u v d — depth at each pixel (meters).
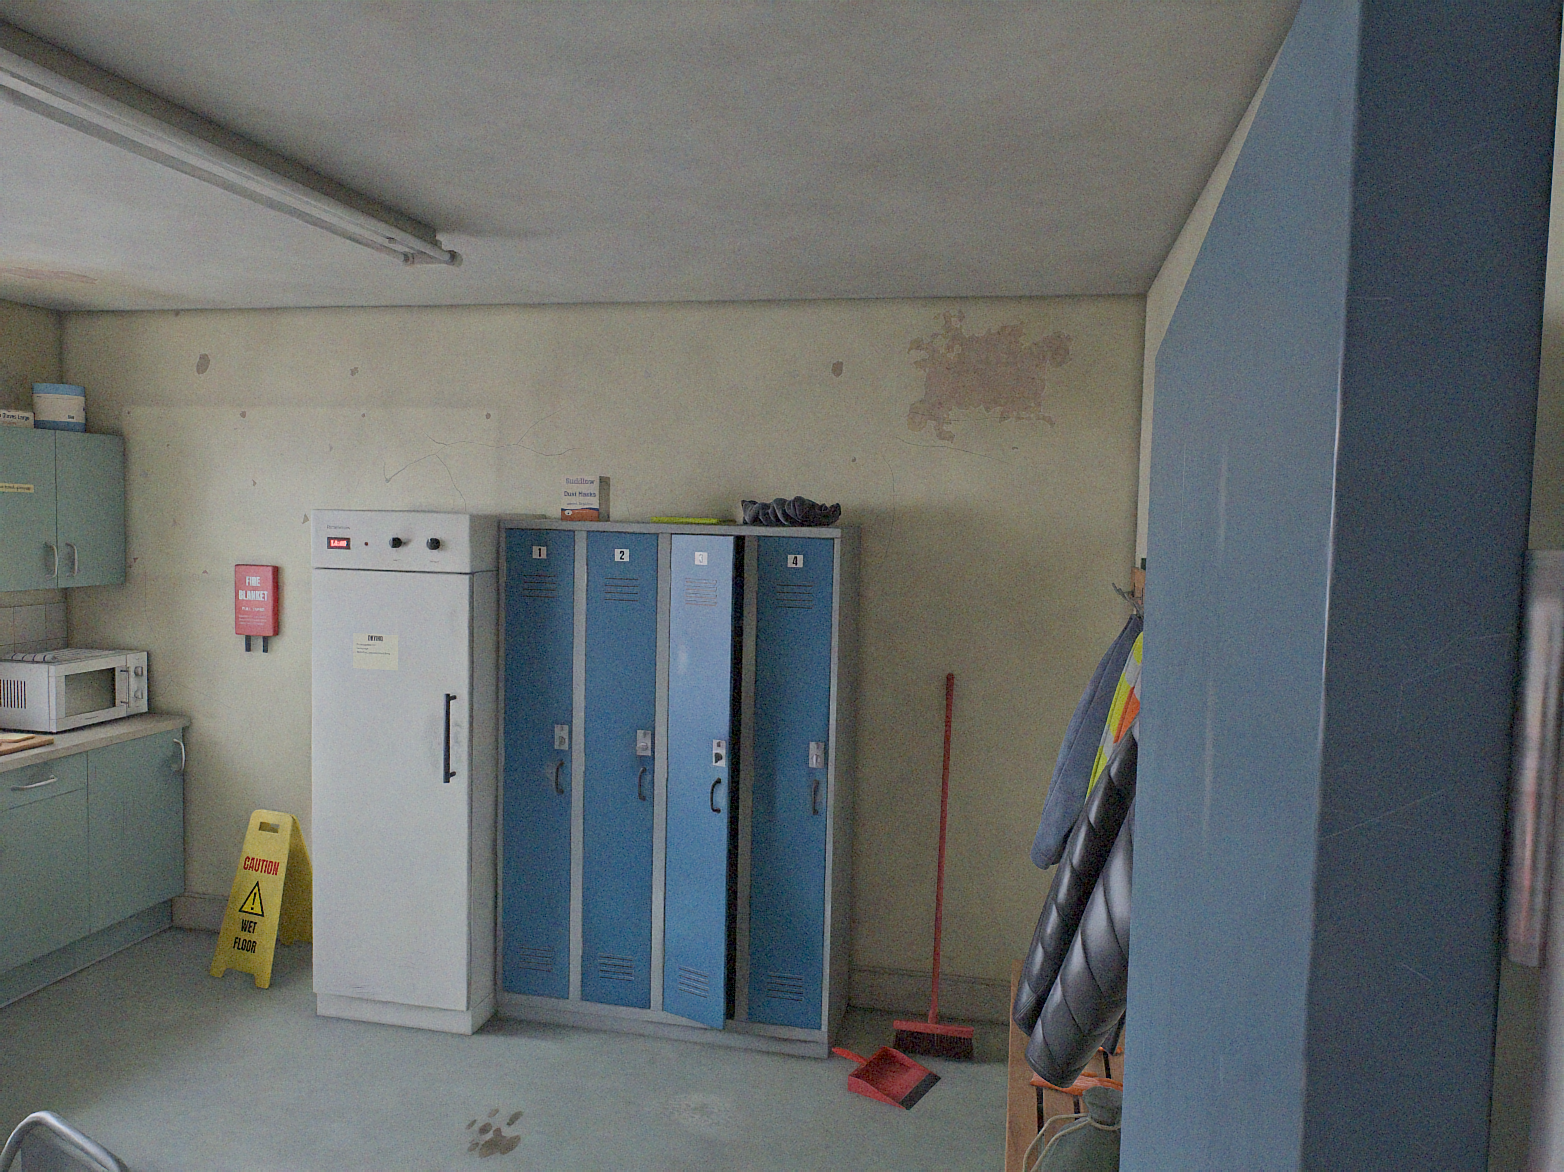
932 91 2.033
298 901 4.497
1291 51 0.336
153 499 4.704
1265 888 0.322
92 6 1.762
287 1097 3.444
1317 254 0.283
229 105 2.193
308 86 2.082
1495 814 0.249
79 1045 3.737
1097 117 2.145
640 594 3.798
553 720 3.891
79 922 4.241
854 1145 3.257
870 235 3.104
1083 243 3.137
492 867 3.978
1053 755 3.983
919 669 4.066
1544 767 0.239
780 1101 3.489
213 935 4.699
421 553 3.773
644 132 2.293
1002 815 4.033
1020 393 3.936
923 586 4.046
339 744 3.880
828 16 1.734
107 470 4.628
